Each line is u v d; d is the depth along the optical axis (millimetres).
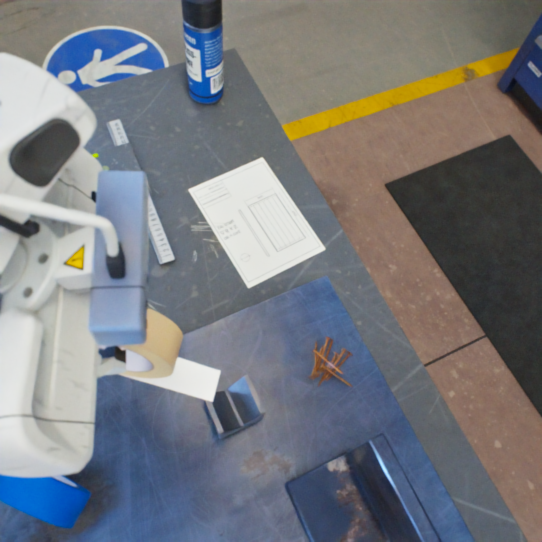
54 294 281
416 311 1698
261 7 2245
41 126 210
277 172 910
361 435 648
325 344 689
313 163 1917
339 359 677
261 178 901
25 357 235
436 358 1636
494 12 2349
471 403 1584
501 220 1869
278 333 696
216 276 817
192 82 920
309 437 642
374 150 1965
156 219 840
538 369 1641
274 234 856
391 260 1771
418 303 1711
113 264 233
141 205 266
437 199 1884
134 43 2098
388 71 2143
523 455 1530
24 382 231
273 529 596
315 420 651
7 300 259
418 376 774
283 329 699
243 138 935
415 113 2058
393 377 771
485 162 1975
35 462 245
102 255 252
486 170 1959
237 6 2236
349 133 1990
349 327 707
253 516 600
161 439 628
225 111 958
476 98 2118
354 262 846
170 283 806
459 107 2090
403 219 1845
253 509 603
